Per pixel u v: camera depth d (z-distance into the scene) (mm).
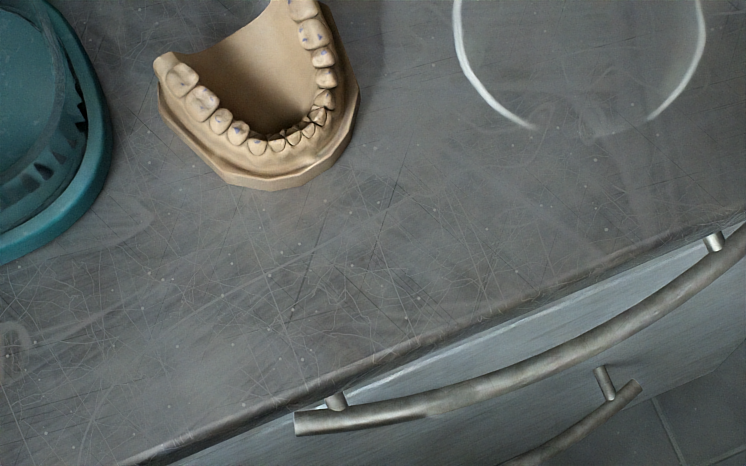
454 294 516
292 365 512
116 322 518
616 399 962
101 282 522
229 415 508
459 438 1017
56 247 525
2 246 511
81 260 524
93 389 512
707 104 530
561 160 527
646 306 611
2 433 509
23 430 509
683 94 532
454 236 521
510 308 517
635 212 521
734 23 538
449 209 524
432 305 516
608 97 532
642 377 1119
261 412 510
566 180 525
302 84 519
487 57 538
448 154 529
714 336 1067
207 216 526
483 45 539
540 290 517
